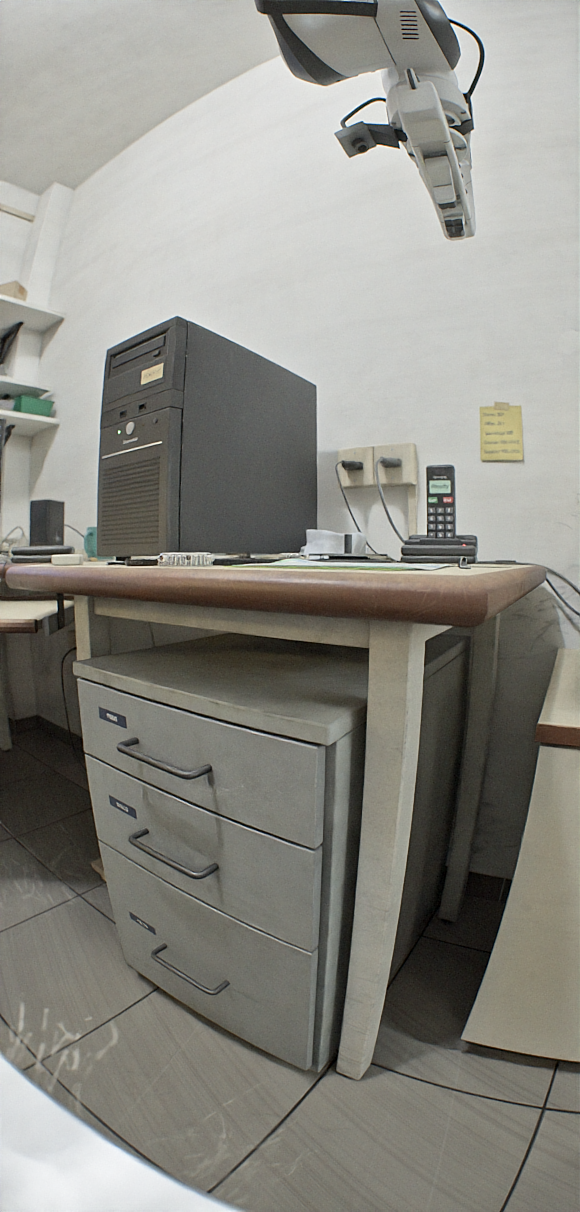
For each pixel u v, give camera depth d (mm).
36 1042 456
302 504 927
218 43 954
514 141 715
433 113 244
